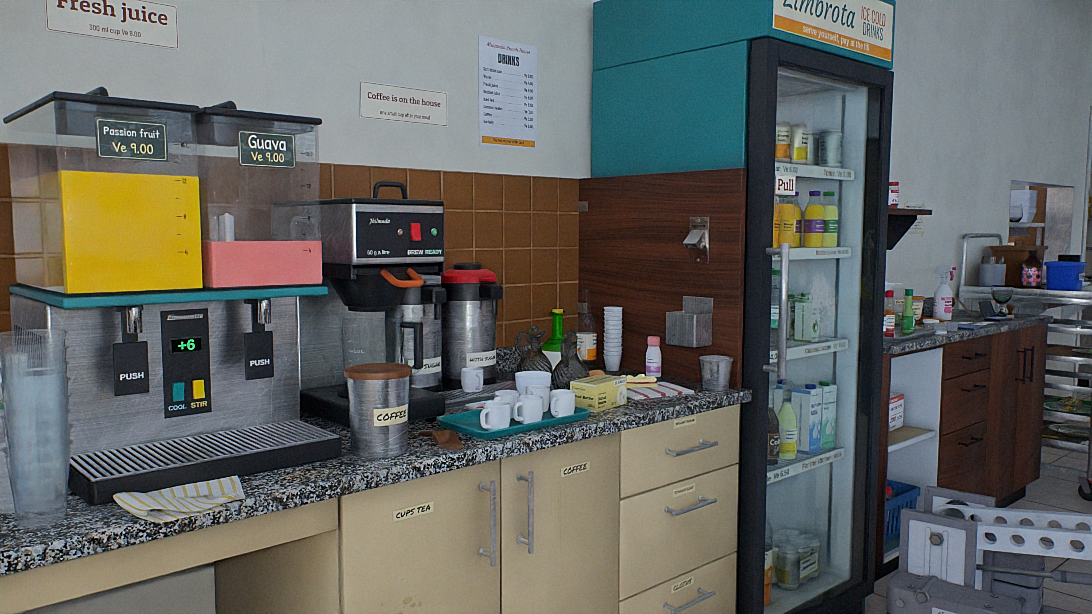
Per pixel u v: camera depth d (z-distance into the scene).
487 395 1.945
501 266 2.349
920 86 4.000
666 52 2.277
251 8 1.839
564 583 1.748
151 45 1.706
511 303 2.382
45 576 1.109
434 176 2.178
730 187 2.115
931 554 2.180
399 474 1.416
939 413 3.255
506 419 1.635
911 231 4.038
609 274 2.452
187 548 1.230
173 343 1.433
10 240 1.562
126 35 1.674
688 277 2.233
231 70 1.818
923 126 4.051
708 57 2.174
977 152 4.496
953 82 4.237
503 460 1.612
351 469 1.391
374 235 1.591
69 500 1.234
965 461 3.444
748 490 2.160
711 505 2.076
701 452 2.034
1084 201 5.721
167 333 1.427
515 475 1.636
